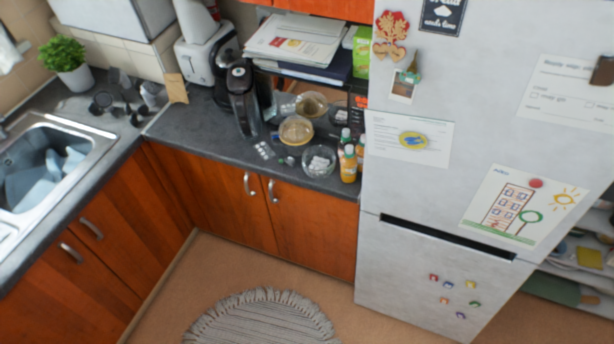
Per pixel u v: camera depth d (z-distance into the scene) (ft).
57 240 4.435
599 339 6.176
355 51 4.045
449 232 3.970
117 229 5.276
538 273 6.300
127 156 4.970
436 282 4.848
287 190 4.962
